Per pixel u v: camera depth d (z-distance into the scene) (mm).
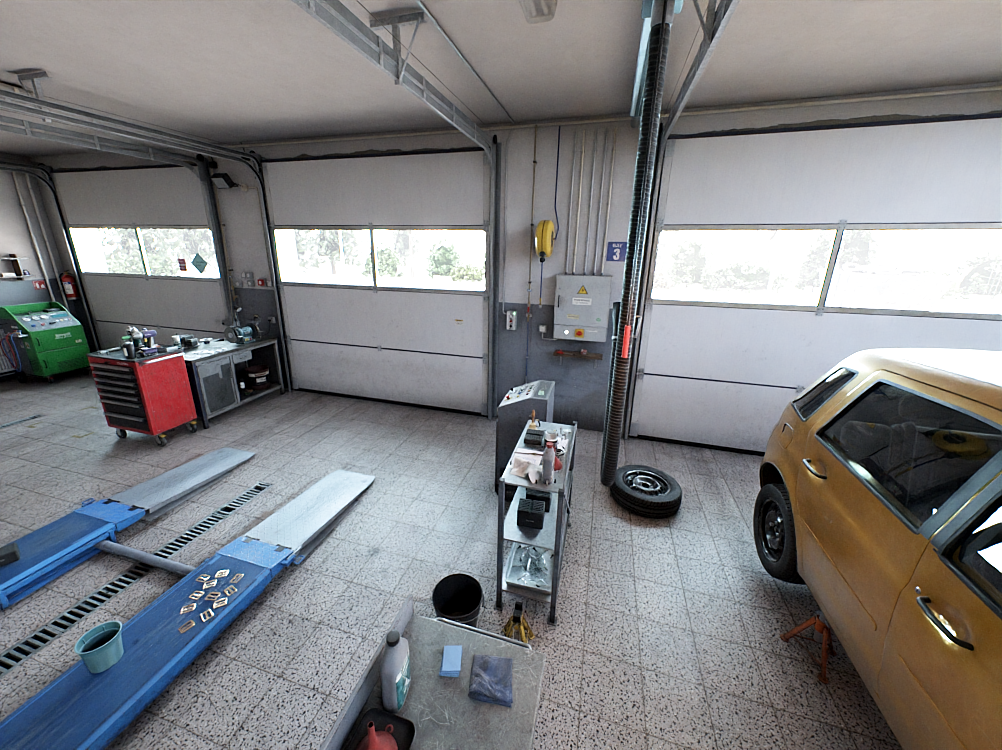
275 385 5603
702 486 3616
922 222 3277
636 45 2459
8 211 6012
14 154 6022
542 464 2127
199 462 3820
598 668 2055
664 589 2529
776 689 1975
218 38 2449
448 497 3411
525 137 4028
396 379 5227
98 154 5752
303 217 4974
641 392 4323
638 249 1890
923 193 3226
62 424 4686
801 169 3407
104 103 3669
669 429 4344
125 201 5768
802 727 1823
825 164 3353
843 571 1746
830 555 1846
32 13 2231
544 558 2605
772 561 2434
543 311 4460
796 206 3486
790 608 2414
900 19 2178
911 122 3134
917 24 2227
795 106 3328
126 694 1804
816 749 1746
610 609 2385
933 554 1350
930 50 2517
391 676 1069
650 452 4196
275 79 3046
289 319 5479
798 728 1819
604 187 3939
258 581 2414
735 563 2745
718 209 3659
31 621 2286
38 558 2562
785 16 2147
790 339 3774
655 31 1648
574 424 2836
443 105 2880
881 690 1504
